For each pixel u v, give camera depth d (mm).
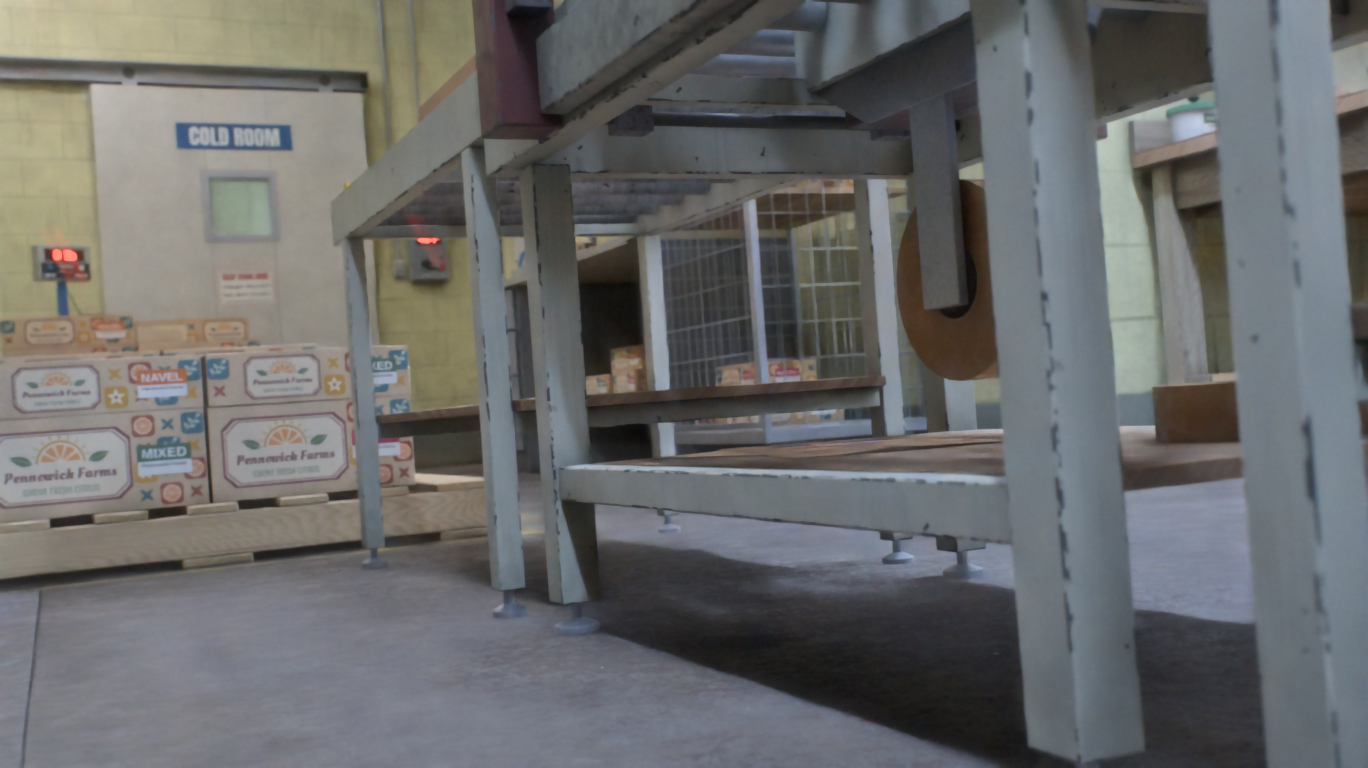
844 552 2249
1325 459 623
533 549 2679
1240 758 914
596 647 1515
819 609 1669
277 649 1669
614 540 2743
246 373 2930
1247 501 652
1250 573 1717
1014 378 828
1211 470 921
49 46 7393
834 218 4857
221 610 2089
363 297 2581
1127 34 1557
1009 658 1293
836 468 1123
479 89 1463
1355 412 632
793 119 1735
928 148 1347
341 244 2604
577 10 1300
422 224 2691
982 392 4141
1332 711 618
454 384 8239
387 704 1289
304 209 7800
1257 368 642
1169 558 1904
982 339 1315
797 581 1936
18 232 7287
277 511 2893
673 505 1314
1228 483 3053
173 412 2865
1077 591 800
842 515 1030
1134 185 3749
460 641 1625
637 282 6439
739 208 4119
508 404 1803
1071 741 801
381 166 2261
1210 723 1008
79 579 2759
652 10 1144
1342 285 632
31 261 7306
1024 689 838
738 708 1164
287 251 7750
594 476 1504
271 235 7711
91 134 7459
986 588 1744
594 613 1771
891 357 2058
